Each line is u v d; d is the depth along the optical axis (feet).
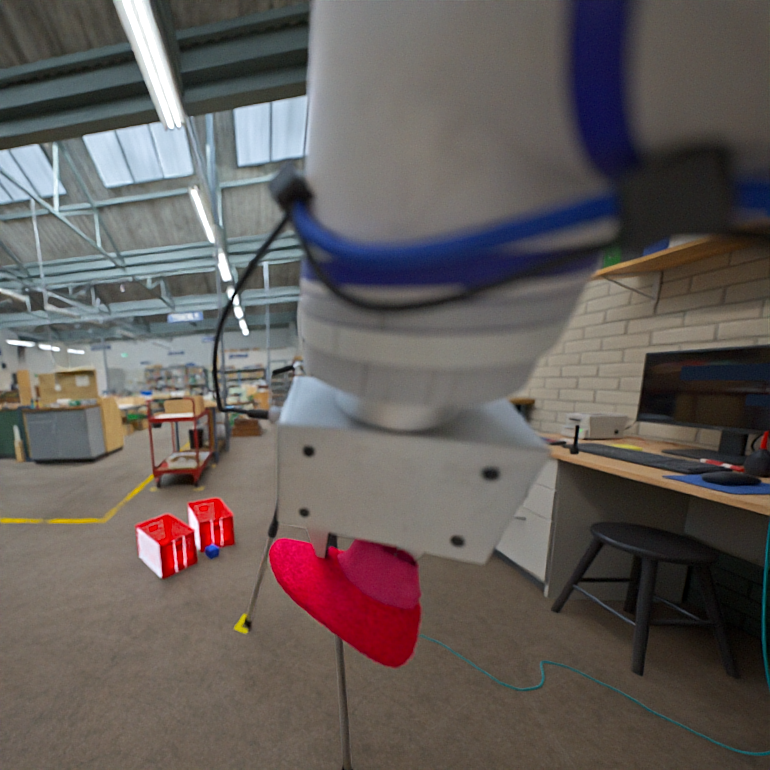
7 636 4.813
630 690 3.501
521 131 0.214
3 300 39.558
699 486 3.131
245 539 7.322
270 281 36.258
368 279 0.330
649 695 3.438
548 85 0.185
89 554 7.064
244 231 23.090
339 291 0.335
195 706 3.606
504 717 3.307
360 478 0.517
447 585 5.369
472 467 0.444
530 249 0.279
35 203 21.218
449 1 0.199
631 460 3.948
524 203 0.251
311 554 0.826
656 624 3.659
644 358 5.109
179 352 55.174
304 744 3.170
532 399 7.168
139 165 18.844
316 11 0.305
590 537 4.723
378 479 0.507
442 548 0.538
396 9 0.228
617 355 5.495
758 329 3.927
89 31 9.574
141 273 25.518
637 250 0.191
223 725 3.389
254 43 9.579
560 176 0.228
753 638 4.045
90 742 3.301
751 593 4.070
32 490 11.939
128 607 5.291
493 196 0.254
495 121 0.219
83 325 54.802
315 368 0.461
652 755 2.920
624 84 0.164
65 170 19.267
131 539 7.645
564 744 3.043
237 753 3.127
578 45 0.166
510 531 5.565
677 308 4.681
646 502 4.548
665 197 0.177
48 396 16.742
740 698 3.355
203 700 3.669
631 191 0.184
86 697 3.786
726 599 4.291
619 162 0.198
